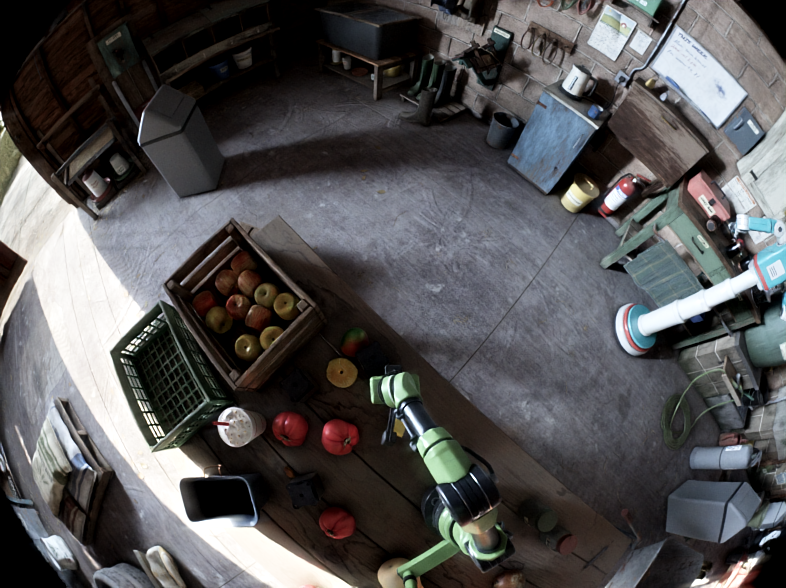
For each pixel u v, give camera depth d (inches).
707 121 35.61
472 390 59.91
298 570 20.73
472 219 76.07
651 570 31.46
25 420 33.48
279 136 82.05
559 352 64.88
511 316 67.02
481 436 28.39
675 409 61.02
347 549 22.50
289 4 79.62
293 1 79.42
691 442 57.42
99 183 61.95
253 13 70.33
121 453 43.18
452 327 64.63
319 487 23.66
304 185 75.08
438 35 76.04
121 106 58.26
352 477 25.67
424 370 30.50
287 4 79.02
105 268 59.52
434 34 76.58
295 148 80.30
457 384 60.12
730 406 52.36
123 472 41.39
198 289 29.13
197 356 26.15
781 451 30.04
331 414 27.86
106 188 66.74
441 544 19.51
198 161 60.46
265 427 26.15
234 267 29.26
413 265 69.21
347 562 21.87
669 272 54.58
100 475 35.68
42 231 59.78
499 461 27.48
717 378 54.57
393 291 66.33
